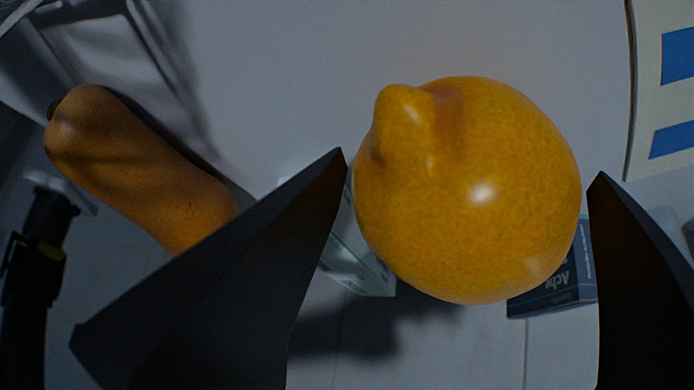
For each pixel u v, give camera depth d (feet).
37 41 0.210
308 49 0.270
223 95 0.347
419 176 0.189
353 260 0.554
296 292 0.234
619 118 0.231
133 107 0.374
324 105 0.348
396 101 0.188
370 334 1.357
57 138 0.252
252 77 0.314
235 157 0.491
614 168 0.315
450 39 0.229
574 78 0.216
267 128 0.406
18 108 0.349
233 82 0.324
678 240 0.478
